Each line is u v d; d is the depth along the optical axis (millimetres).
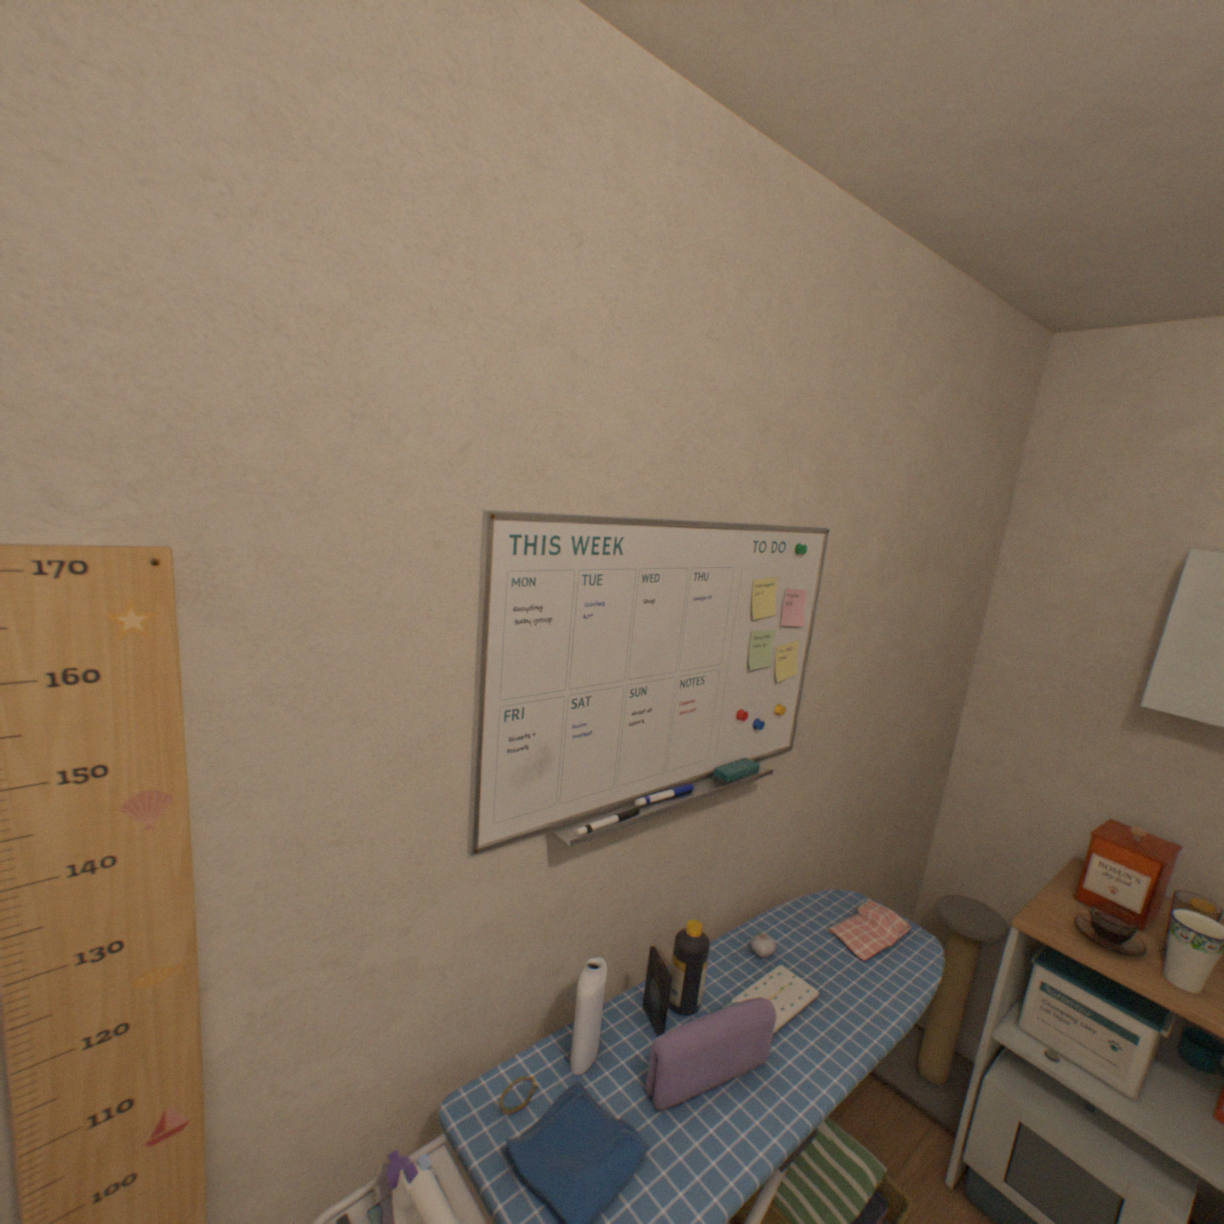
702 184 953
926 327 1448
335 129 646
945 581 1839
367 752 827
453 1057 1051
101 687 622
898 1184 1830
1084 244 1292
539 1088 1035
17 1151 678
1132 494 1797
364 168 670
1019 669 2042
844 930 1483
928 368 1497
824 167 1086
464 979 1026
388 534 777
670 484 1057
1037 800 2035
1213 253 1296
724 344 1059
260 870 774
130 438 600
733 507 1171
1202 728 1731
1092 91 851
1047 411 1929
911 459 1547
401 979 946
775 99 917
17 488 562
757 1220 1197
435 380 769
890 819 1999
